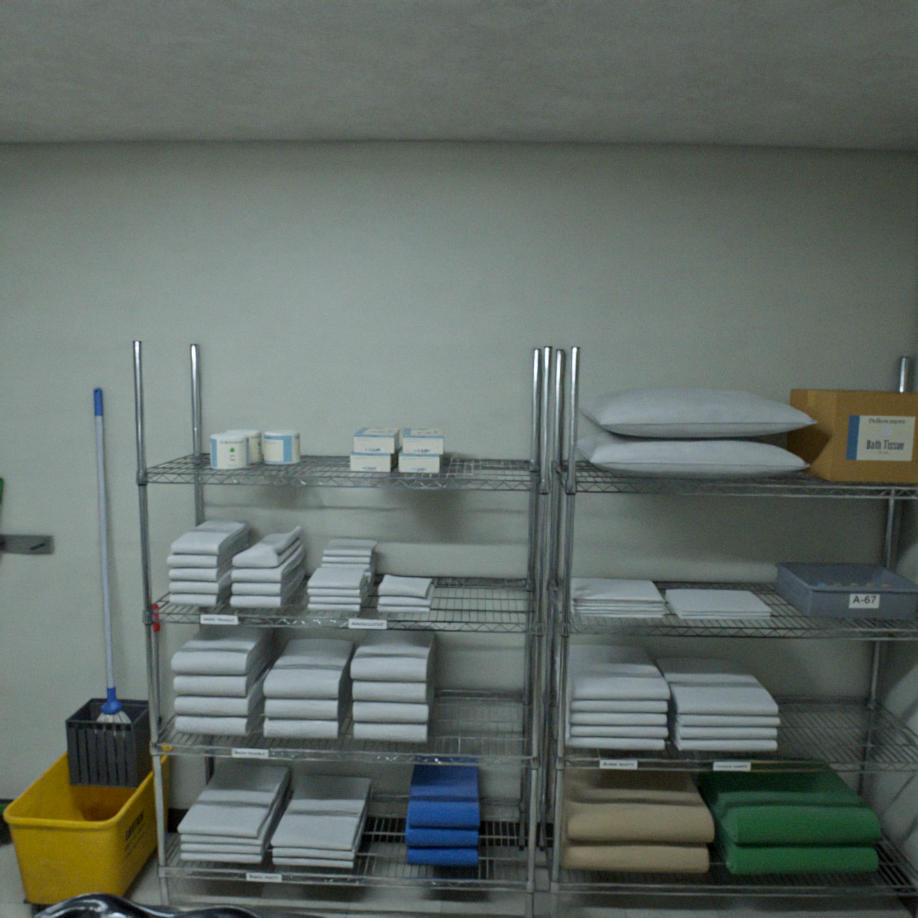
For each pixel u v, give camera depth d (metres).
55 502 2.619
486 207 2.449
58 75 1.862
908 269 2.436
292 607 2.646
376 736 2.256
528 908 2.276
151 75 1.869
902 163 2.393
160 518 2.616
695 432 2.102
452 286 2.485
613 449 2.120
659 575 2.594
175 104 2.089
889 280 2.443
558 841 2.243
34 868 2.231
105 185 2.471
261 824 2.344
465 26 1.579
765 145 2.388
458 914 2.386
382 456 2.198
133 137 2.408
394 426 2.551
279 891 2.474
